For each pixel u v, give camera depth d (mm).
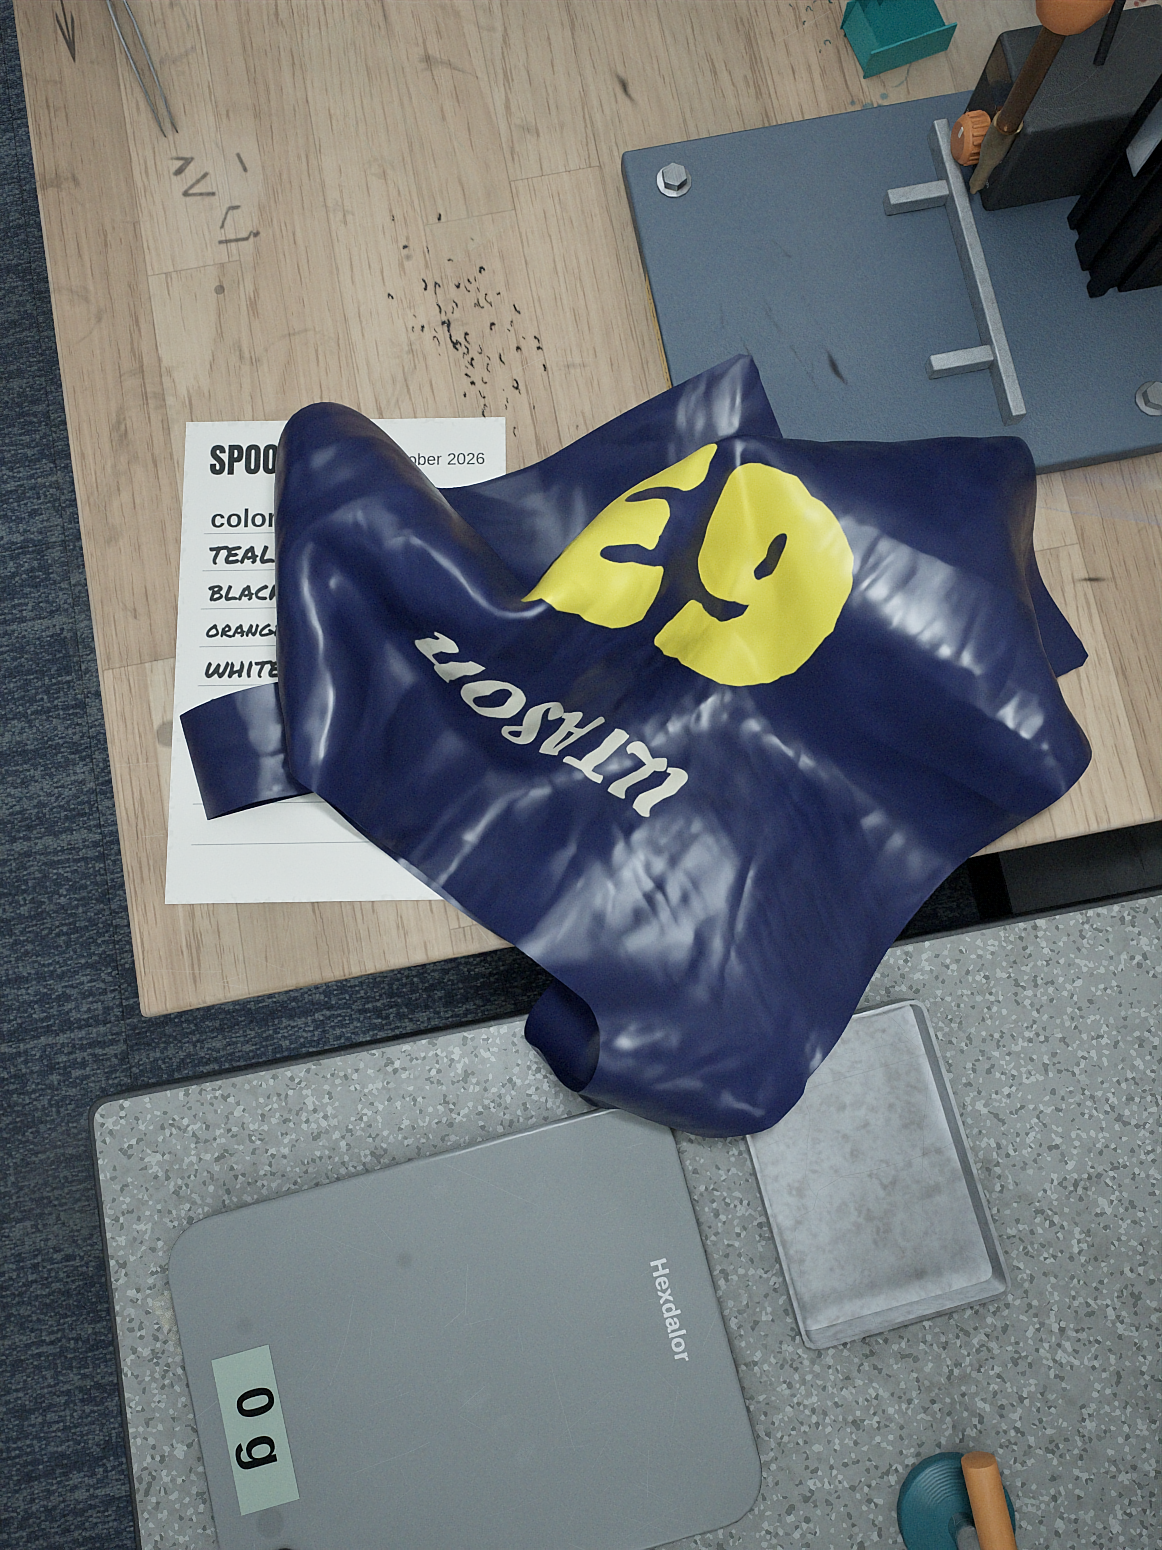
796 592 390
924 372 452
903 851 425
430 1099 467
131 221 477
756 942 397
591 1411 431
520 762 422
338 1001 1258
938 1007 472
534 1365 433
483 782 428
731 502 387
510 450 460
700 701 424
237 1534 424
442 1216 442
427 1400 432
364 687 386
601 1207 443
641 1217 442
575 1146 446
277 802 436
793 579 389
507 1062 469
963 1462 386
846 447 394
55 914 1275
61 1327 1204
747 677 420
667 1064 379
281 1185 462
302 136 483
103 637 448
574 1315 436
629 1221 442
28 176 1424
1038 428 448
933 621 374
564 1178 445
